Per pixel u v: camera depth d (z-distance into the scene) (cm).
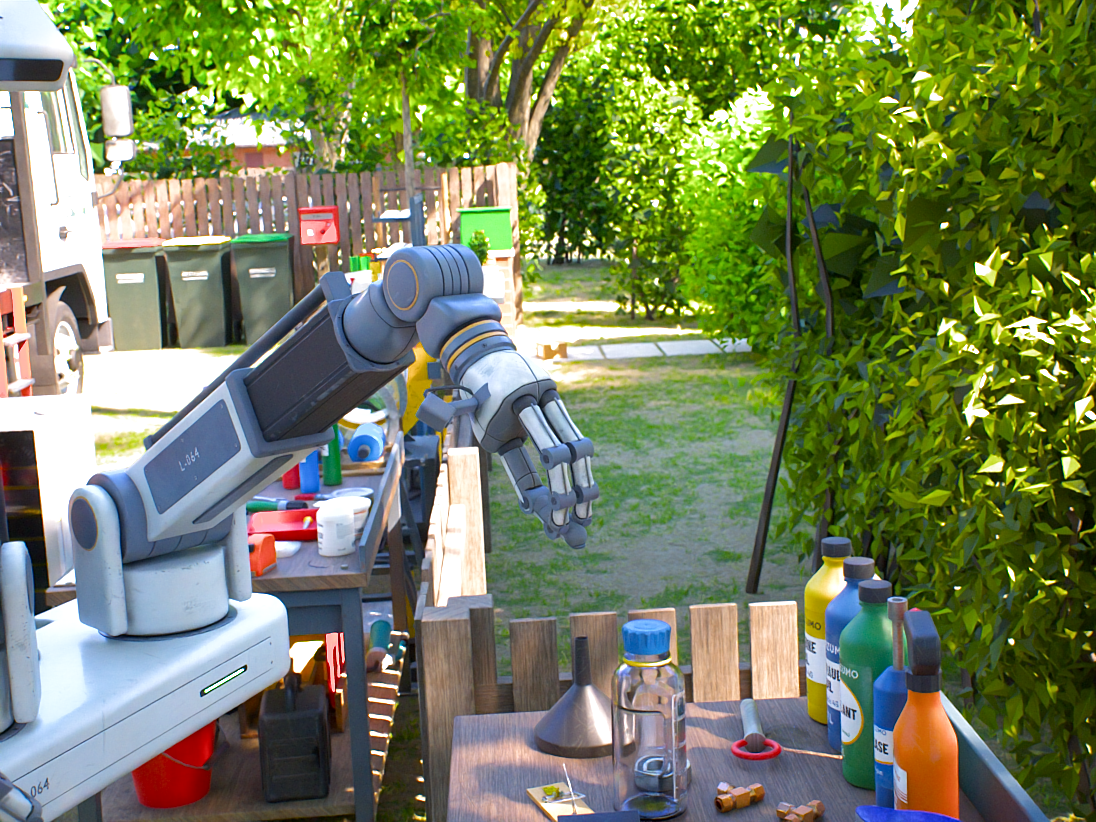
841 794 177.1
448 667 291.9
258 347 151.1
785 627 297.8
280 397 144.5
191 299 1369.4
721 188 1138.2
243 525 174.9
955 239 407.1
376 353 135.1
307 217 1365.7
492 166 1425.4
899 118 384.0
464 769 189.0
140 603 167.2
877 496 441.8
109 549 164.1
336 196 1532.5
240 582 175.4
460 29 1333.3
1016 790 160.0
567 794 177.9
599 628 296.3
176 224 1423.2
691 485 726.1
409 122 1361.5
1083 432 323.9
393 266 129.1
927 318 392.1
